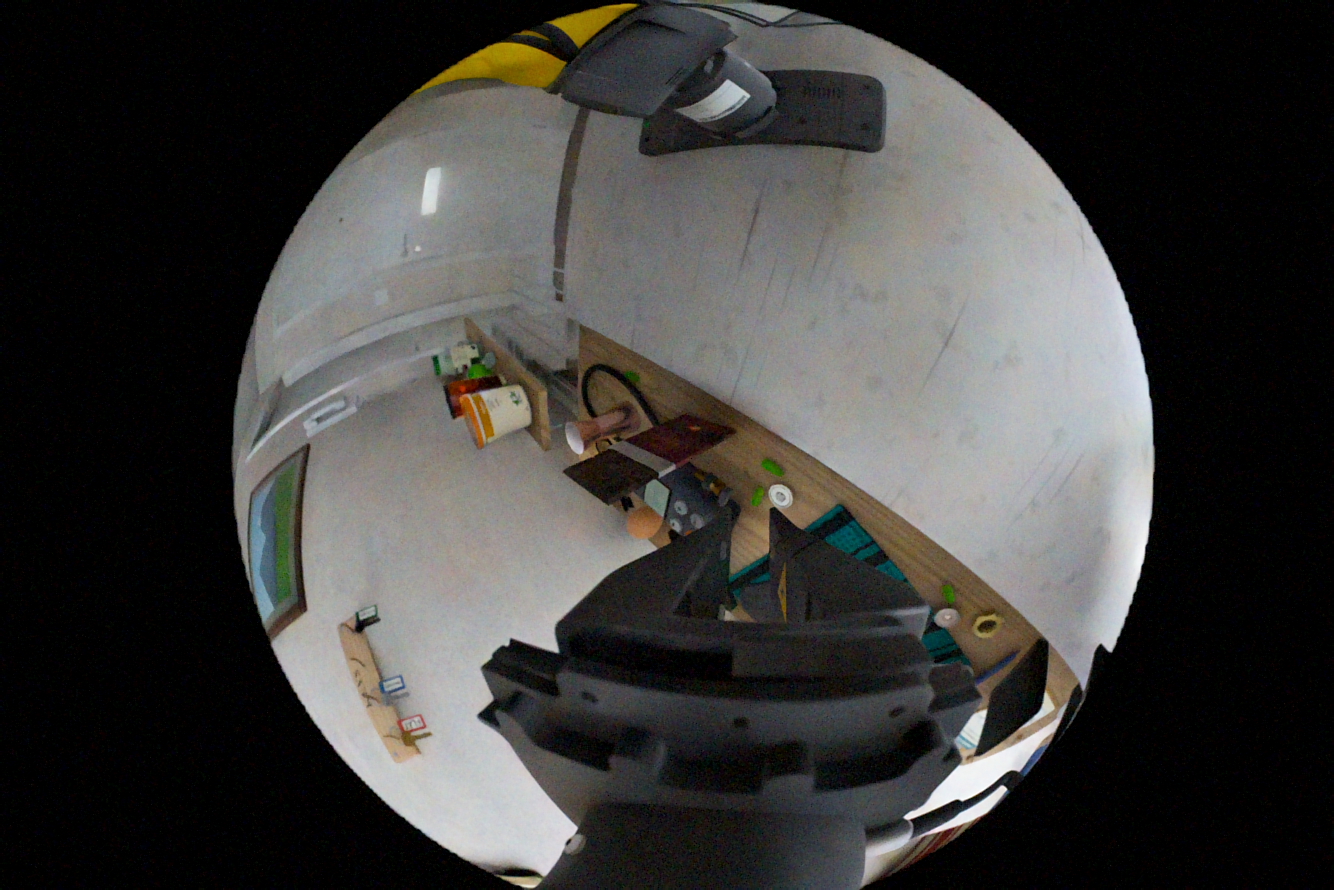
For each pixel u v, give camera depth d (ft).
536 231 5.029
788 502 0.892
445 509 1.481
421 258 3.525
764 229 0.545
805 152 0.400
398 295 3.561
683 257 0.702
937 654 0.695
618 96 0.211
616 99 0.215
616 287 0.902
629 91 0.207
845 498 0.786
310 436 1.380
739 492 1.045
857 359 0.545
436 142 1.964
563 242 5.303
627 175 0.679
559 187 4.657
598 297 0.979
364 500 1.289
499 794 0.532
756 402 0.745
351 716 0.363
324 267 1.714
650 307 0.845
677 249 0.702
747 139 0.426
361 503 1.264
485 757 0.648
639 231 0.750
